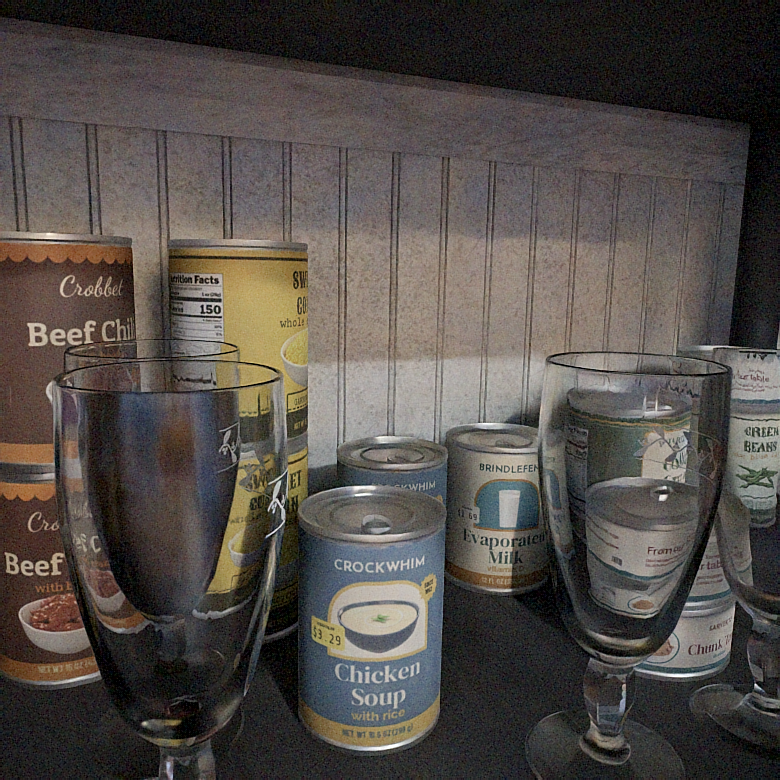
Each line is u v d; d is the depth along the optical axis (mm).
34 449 326
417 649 304
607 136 565
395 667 299
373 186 504
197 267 356
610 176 585
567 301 589
